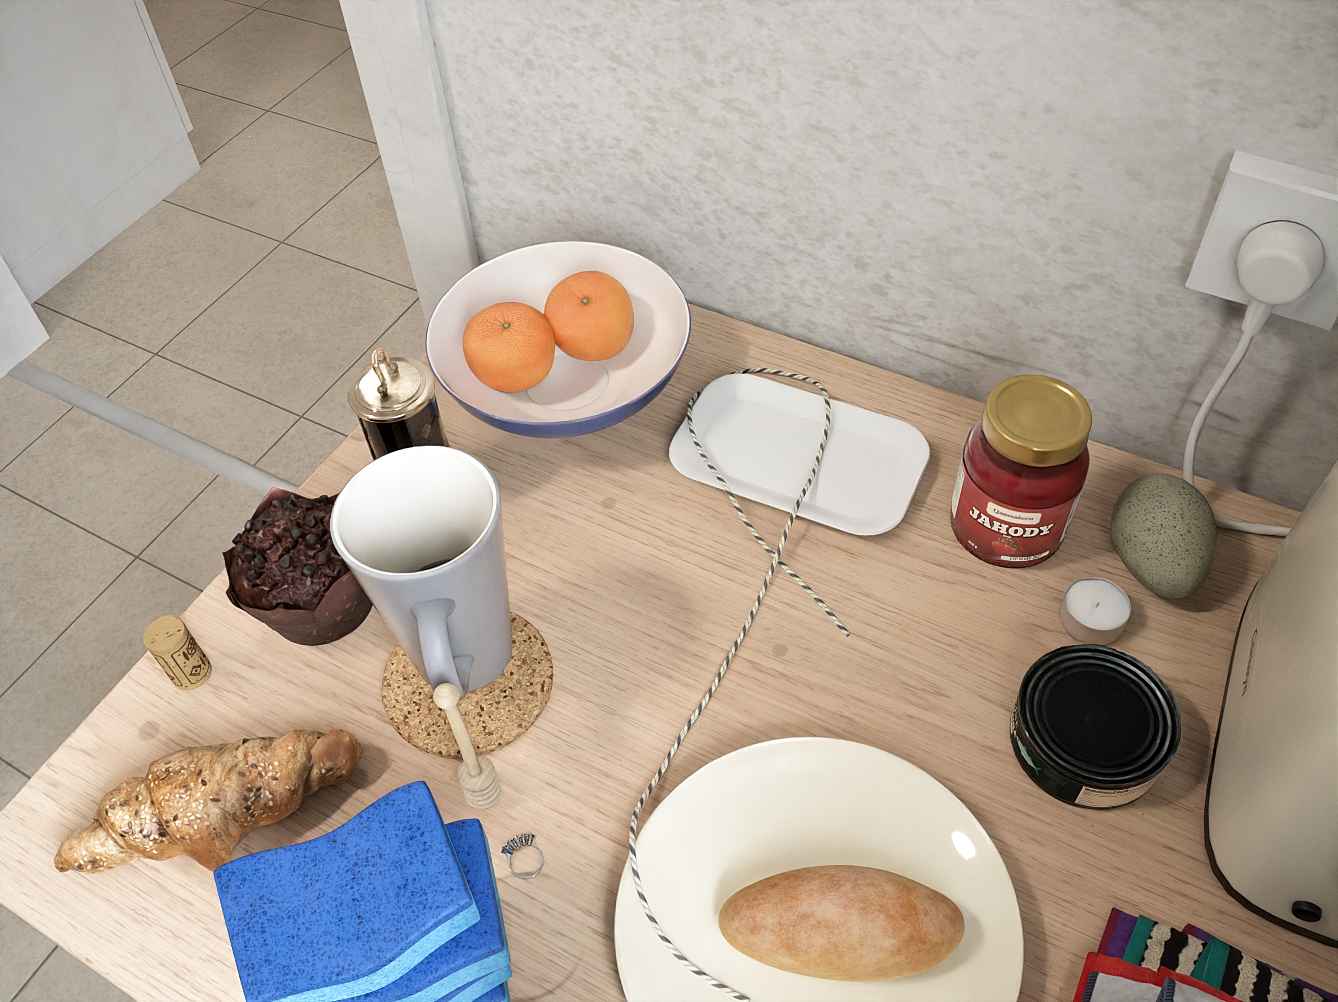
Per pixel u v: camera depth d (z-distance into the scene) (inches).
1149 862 23.46
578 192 34.38
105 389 75.63
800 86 27.97
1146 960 21.68
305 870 19.74
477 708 26.11
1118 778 23.39
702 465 30.37
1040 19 23.87
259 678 27.10
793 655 26.92
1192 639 26.71
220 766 23.74
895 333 32.19
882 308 31.77
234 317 79.53
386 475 24.04
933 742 25.38
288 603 25.83
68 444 72.64
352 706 26.53
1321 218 23.15
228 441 72.19
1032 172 26.53
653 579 28.43
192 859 24.34
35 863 24.38
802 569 28.43
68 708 60.53
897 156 28.04
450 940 19.94
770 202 31.05
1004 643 26.87
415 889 19.46
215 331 78.71
